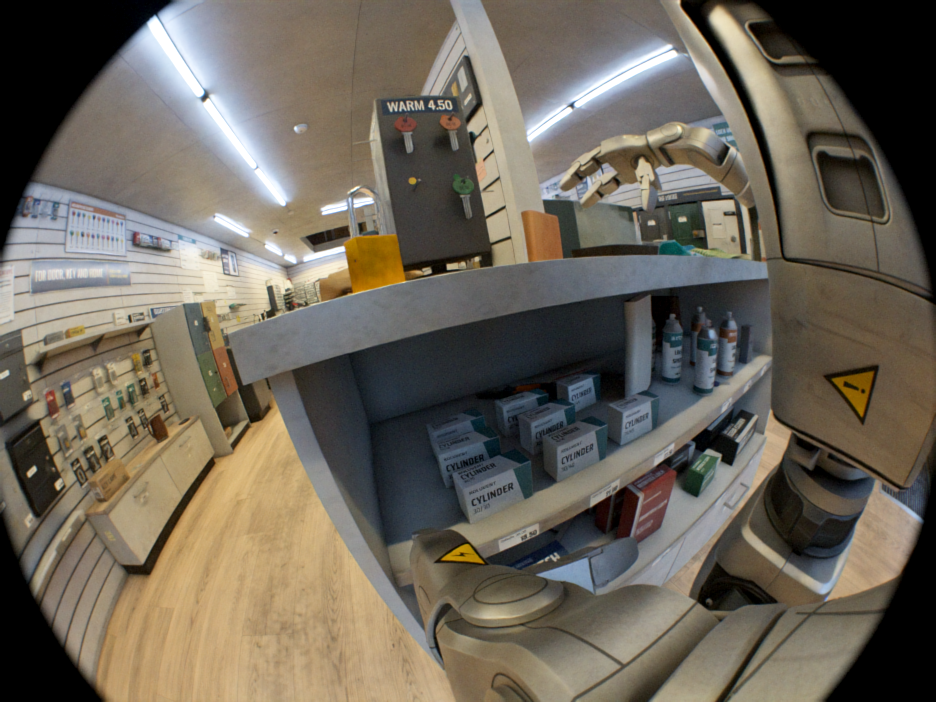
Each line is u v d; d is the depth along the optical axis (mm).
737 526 121
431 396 745
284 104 1075
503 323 756
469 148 323
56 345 393
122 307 1135
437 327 177
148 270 1448
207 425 1929
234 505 1373
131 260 1180
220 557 962
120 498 711
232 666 453
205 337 1944
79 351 663
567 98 1582
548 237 428
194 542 1031
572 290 202
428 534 180
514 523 346
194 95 524
